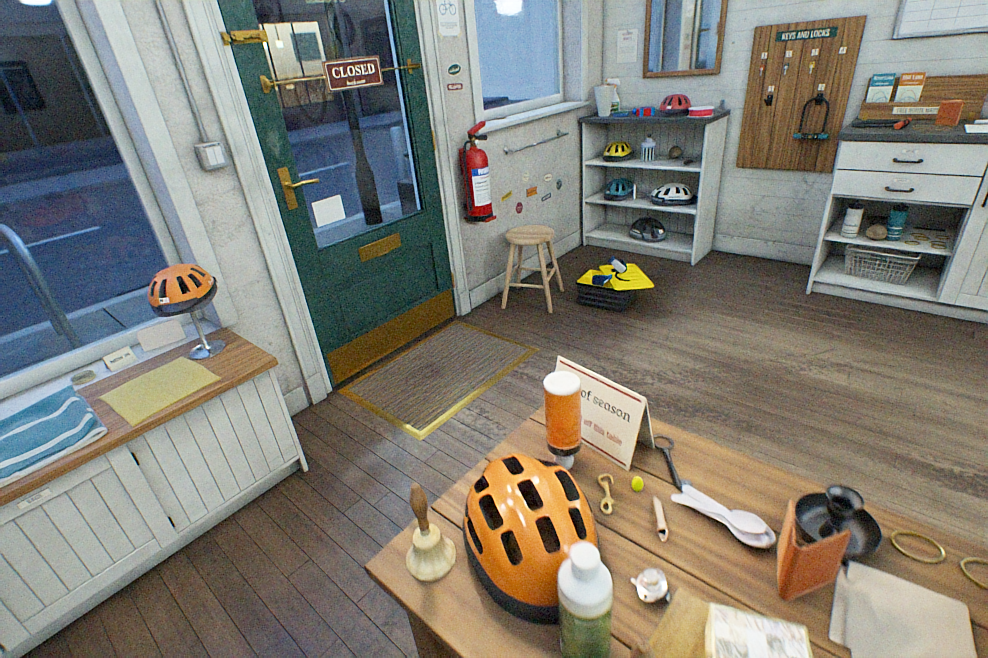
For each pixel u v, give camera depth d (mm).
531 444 1022
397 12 2279
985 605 668
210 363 1786
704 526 815
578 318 2945
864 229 2813
